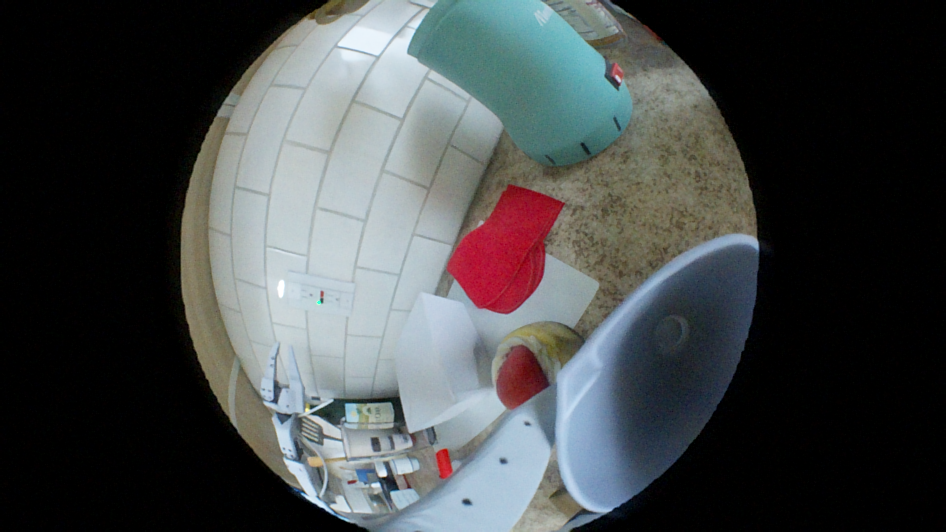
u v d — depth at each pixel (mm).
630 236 109
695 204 65
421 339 199
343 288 256
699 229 63
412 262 302
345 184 207
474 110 240
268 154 133
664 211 87
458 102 224
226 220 118
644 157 100
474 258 241
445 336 191
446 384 140
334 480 623
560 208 165
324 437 244
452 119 233
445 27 59
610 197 126
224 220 116
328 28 71
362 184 218
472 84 109
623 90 85
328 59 112
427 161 246
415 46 78
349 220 229
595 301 123
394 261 286
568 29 56
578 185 153
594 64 75
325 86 134
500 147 273
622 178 117
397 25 123
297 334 243
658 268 88
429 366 171
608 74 77
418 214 274
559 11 82
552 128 125
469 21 55
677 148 73
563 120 114
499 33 62
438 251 317
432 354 171
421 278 323
